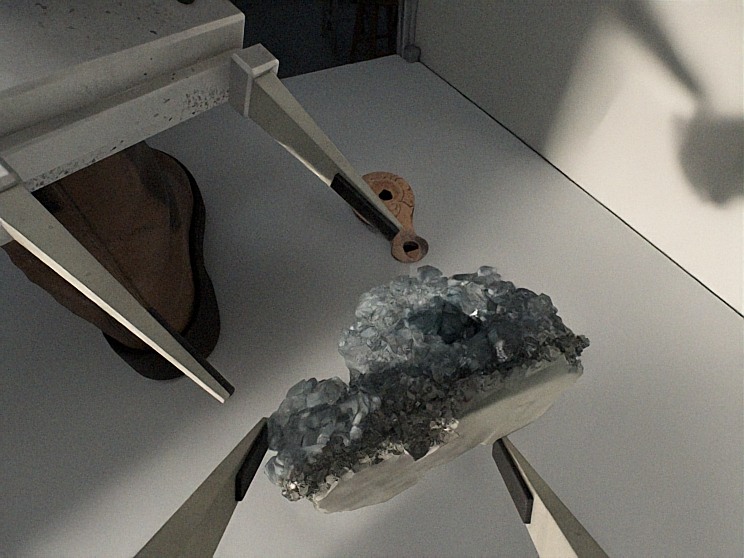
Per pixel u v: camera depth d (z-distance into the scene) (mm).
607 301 319
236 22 143
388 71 567
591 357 288
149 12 128
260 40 2671
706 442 251
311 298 320
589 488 235
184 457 246
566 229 369
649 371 281
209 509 90
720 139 282
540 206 389
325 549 216
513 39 417
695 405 266
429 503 230
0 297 321
